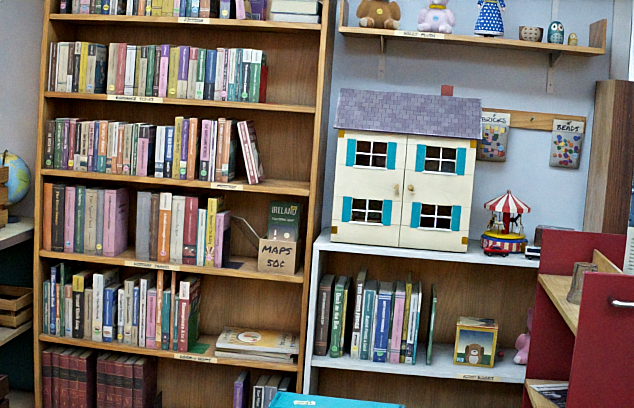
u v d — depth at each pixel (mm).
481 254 2847
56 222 3035
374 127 2817
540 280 2634
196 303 3140
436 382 3219
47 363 3106
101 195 3019
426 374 2861
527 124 3073
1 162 3085
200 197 3013
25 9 3243
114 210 3015
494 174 3123
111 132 2982
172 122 3212
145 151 2968
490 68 3080
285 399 1847
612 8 3003
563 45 2799
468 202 2818
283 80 3149
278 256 2972
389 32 2858
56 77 2976
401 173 2831
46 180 3058
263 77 2944
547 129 3067
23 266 3333
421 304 3190
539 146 3093
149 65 2940
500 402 3201
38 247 3031
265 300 3253
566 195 3103
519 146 3101
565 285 2526
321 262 2977
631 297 1986
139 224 3014
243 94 2909
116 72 2960
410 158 2822
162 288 3023
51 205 3036
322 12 2825
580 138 3045
